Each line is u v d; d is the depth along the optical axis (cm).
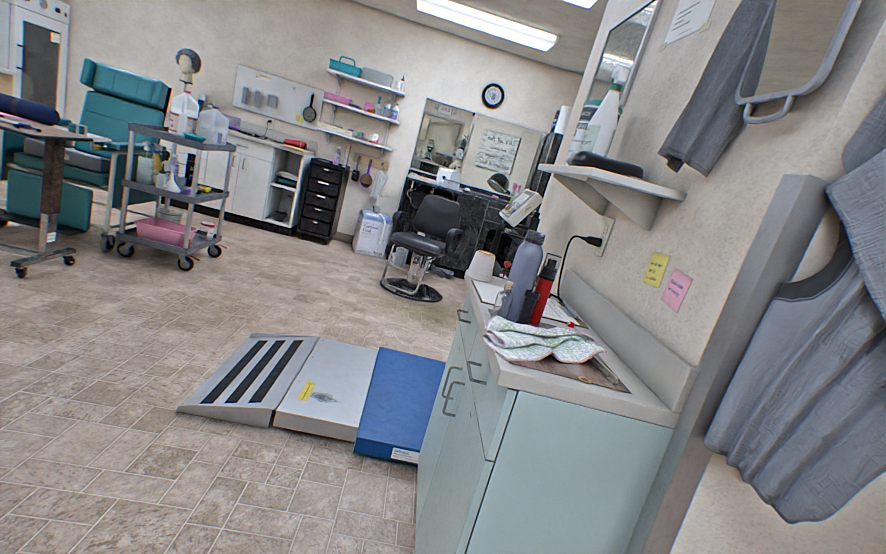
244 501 155.7
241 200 486.8
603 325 127.3
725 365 84.6
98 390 190.0
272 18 491.5
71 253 290.4
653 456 93.3
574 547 97.6
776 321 80.3
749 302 81.9
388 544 154.3
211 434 181.4
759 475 81.7
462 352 145.7
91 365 204.1
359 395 216.5
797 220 78.8
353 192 535.7
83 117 353.8
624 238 132.5
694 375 89.5
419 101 515.3
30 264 262.8
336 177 488.8
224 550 138.2
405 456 189.9
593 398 89.9
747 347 83.6
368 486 176.2
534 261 115.1
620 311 121.5
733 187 93.6
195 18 489.4
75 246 323.4
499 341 99.3
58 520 135.5
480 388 110.6
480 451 97.1
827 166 77.0
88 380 194.4
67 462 154.3
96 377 197.4
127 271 305.9
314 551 144.9
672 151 100.0
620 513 96.1
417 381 244.7
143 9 486.3
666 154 102.0
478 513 95.1
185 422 184.3
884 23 72.4
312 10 491.1
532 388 88.9
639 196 117.9
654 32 150.7
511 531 96.2
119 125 356.0
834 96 76.8
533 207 172.2
